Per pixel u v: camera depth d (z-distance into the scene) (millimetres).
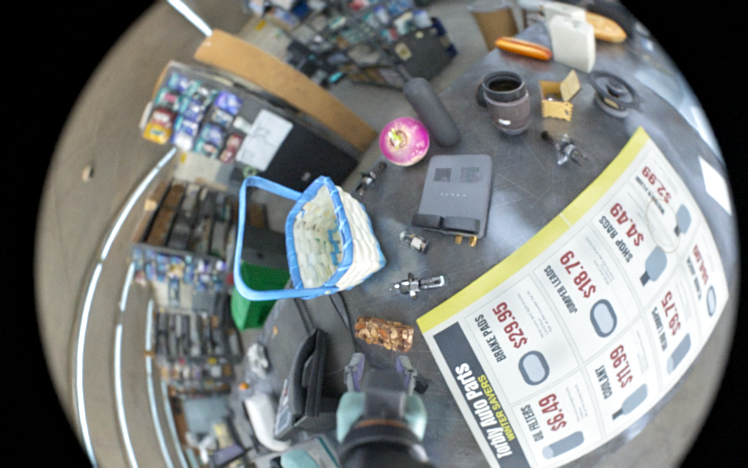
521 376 198
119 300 1044
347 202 308
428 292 302
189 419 3504
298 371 302
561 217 196
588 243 169
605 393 118
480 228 244
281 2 538
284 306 550
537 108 210
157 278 1491
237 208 2911
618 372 114
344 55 1538
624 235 133
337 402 337
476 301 255
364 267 297
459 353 255
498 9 492
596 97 123
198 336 2999
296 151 1473
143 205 1670
